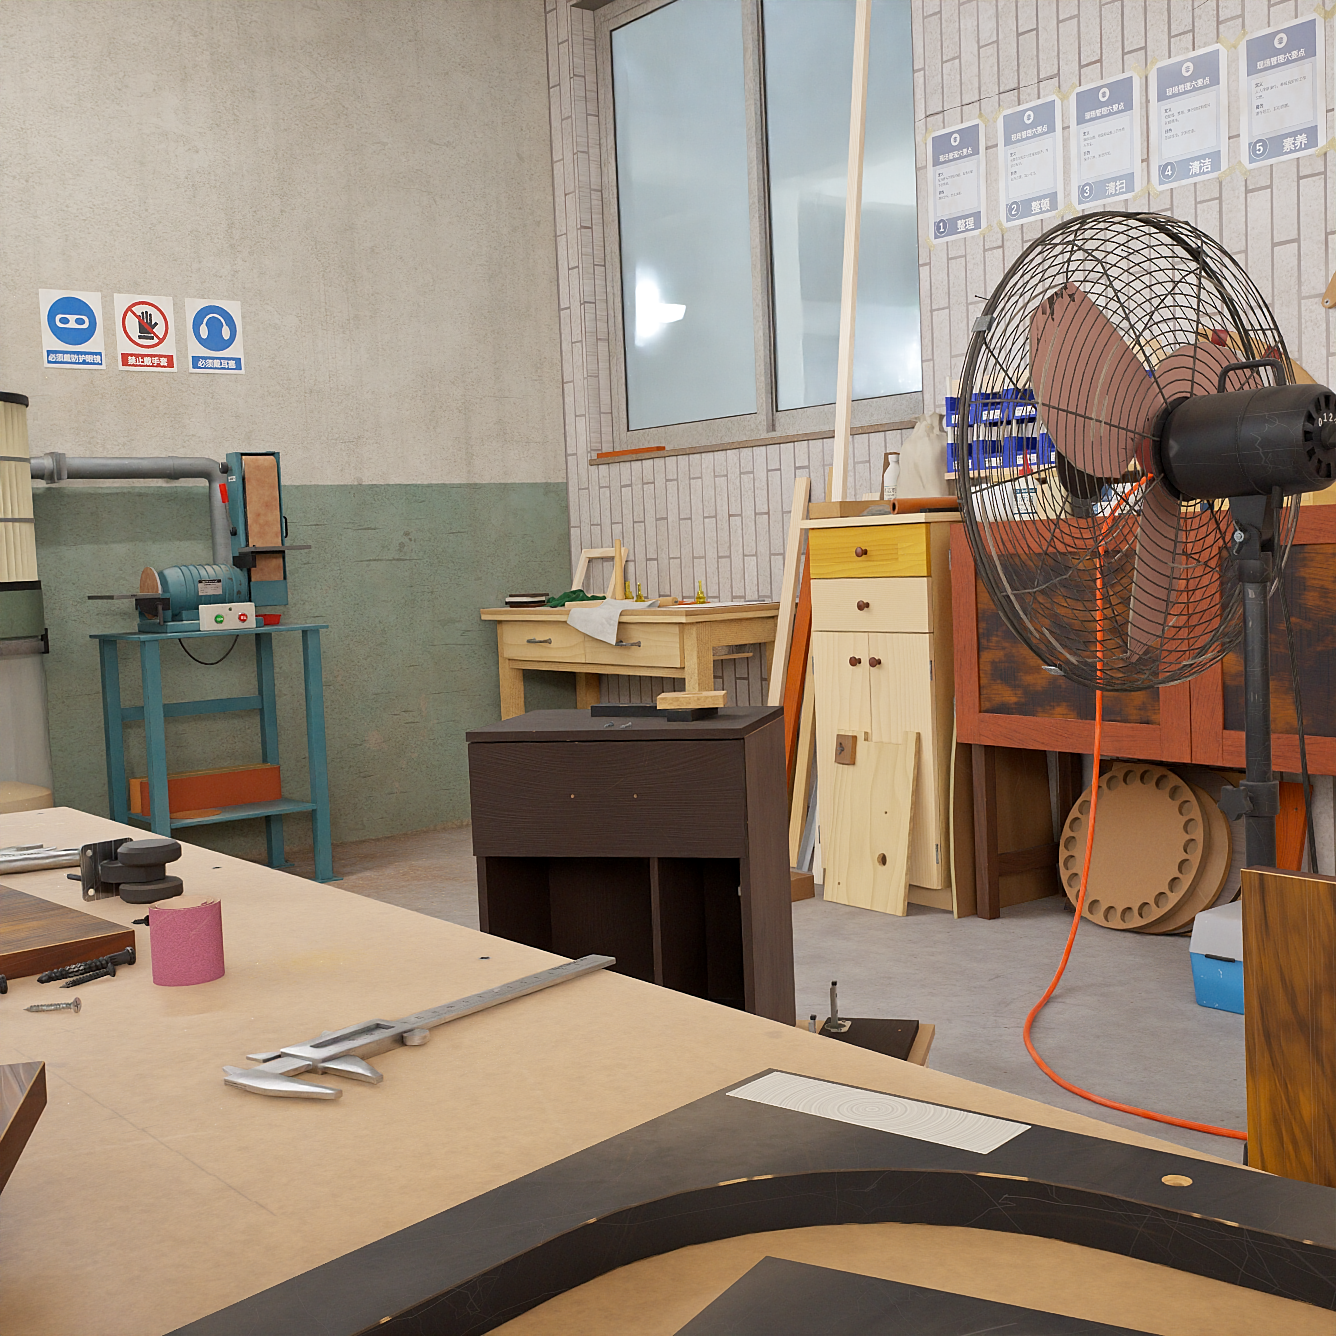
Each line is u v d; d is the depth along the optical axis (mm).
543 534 6036
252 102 5336
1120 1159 528
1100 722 3634
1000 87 4357
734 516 5344
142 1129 650
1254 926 928
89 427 5049
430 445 5749
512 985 822
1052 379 2075
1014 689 3920
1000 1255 503
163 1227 553
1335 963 890
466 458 5836
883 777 4256
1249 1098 939
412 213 5687
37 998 859
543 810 2463
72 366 5011
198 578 4828
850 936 3984
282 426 5421
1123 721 3678
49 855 1230
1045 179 4259
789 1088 608
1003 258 4390
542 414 6021
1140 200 4039
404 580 5701
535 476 6009
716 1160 541
